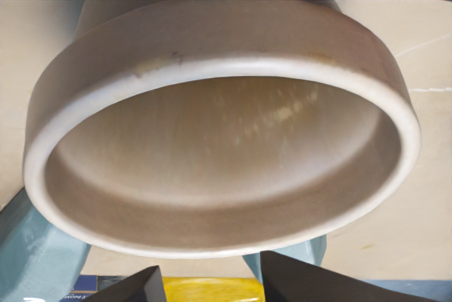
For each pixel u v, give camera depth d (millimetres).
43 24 295
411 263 572
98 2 208
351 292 75
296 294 78
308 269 91
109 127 250
